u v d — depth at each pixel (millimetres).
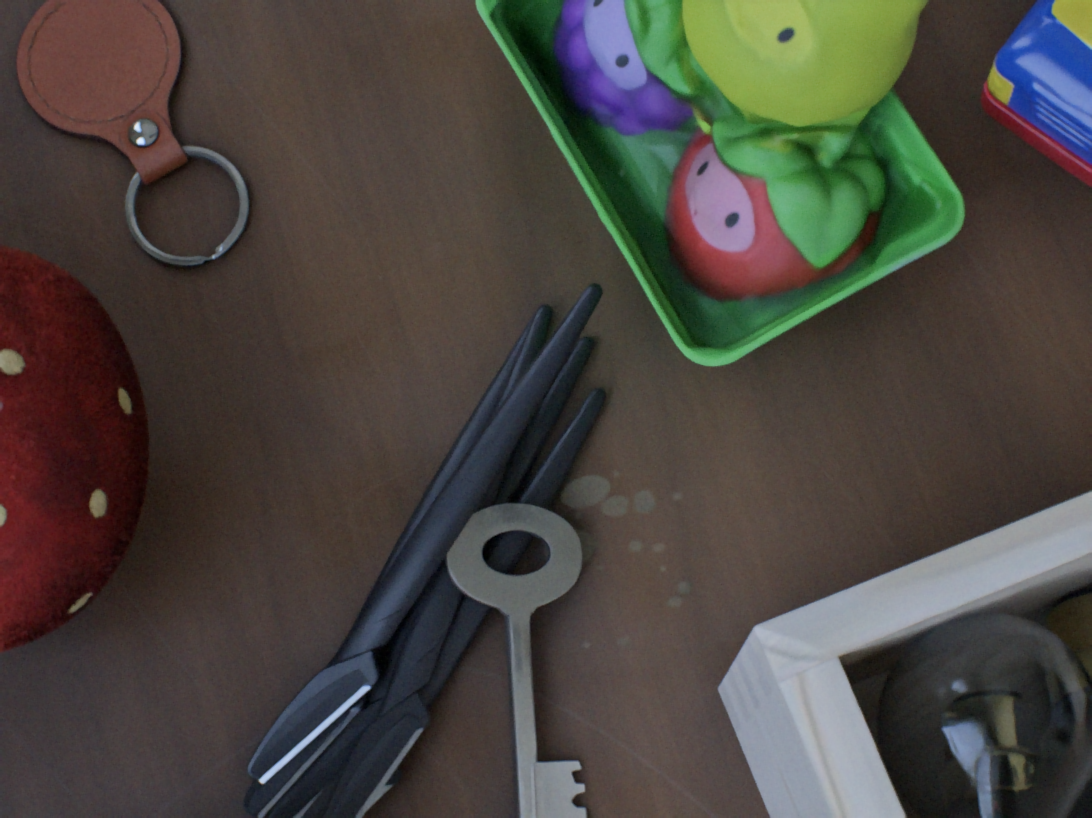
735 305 511
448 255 553
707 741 522
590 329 548
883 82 480
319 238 554
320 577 533
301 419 543
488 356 546
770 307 508
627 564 533
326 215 556
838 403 543
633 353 546
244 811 519
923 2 466
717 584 531
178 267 553
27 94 561
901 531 534
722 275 507
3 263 479
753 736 491
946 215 500
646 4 505
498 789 519
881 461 539
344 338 548
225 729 524
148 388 545
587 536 534
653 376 545
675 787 519
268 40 568
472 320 549
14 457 453
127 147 556
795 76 468
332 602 531
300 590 532
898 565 532
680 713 524
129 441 480
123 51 564
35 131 562
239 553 534
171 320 549
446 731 523
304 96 564
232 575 533
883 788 411
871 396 543
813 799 433
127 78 562
